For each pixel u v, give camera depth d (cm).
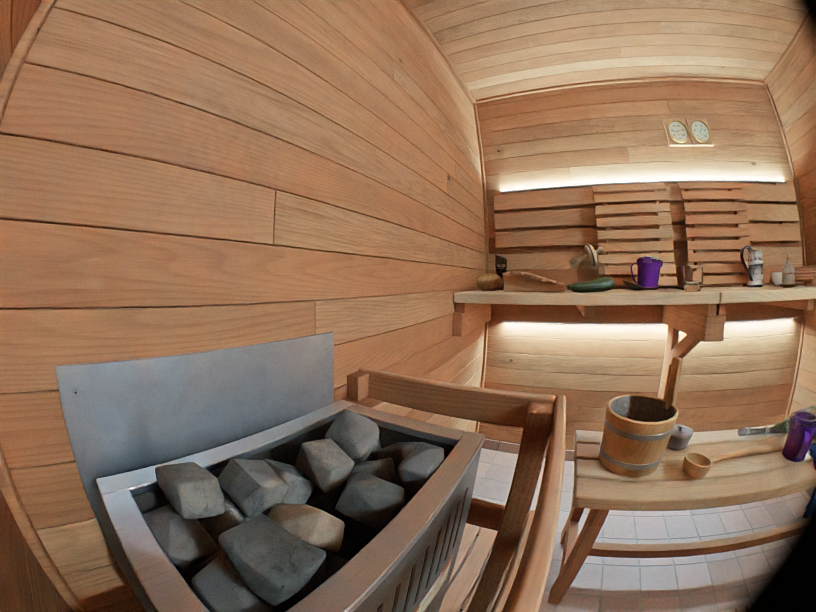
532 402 40.6
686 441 43.0
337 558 21.7
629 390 103.4
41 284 20.7
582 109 121.3
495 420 44.7
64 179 22.4
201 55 34.5
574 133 125.6
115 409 25.7
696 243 79.1
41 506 15.3
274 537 16.3
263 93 44.0
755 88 44.7
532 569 10.9
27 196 19.1
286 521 21.6
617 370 109.1
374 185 69.3
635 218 99.3
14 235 18.2
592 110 117.8
